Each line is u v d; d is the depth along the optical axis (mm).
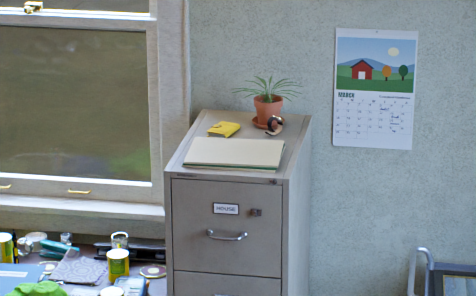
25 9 4059
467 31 3789
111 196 4296
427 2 3777
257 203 3452
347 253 4163
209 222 3504
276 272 3526
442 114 3908
